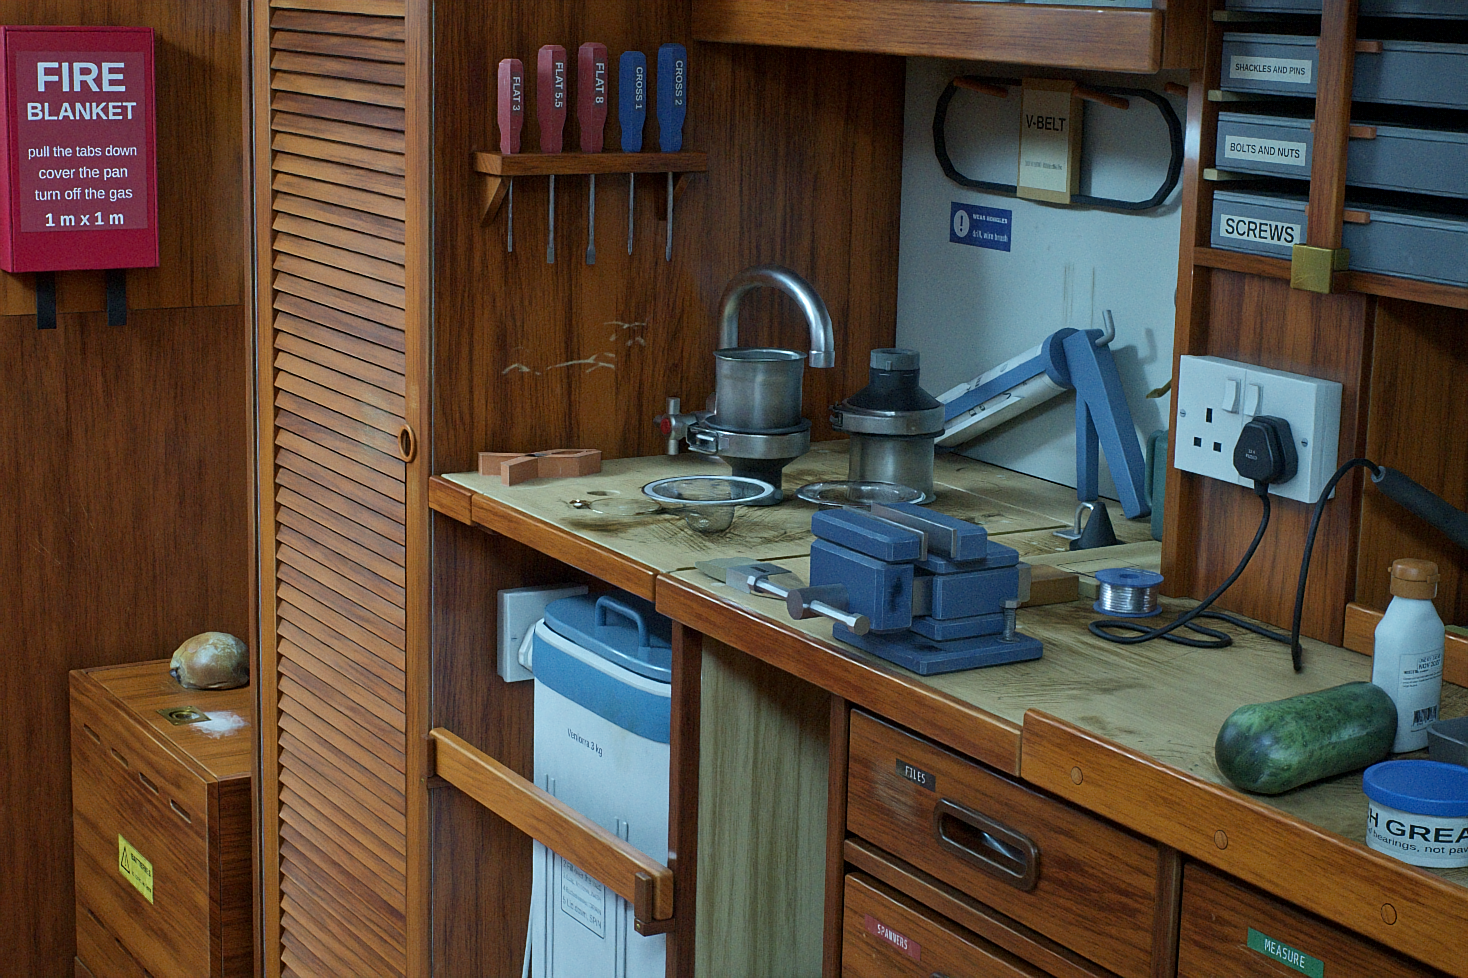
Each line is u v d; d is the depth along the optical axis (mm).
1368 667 1808
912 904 1812
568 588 2469
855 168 2582
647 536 2164
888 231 2617
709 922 2113
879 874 1832
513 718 2495
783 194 2544
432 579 2425
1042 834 1662
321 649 2702
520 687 2492
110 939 3257
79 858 3349
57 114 3160
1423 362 1847
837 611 1725
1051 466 2438
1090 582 1988
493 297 2401
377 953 2642
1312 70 1825
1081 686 1741
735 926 2127
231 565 3440
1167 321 2277
